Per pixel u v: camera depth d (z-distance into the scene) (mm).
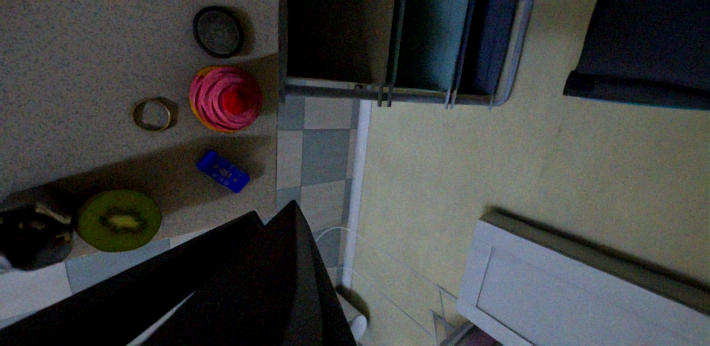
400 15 576
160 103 249
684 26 418
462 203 1147
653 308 647
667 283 684
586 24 786
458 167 1144
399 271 1477
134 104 238
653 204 721
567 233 874
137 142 249
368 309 1726
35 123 208
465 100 847
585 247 829
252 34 283
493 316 962
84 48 213
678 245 695
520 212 975
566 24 821
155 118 253
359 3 626
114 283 55
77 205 236
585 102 806
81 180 233
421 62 825
